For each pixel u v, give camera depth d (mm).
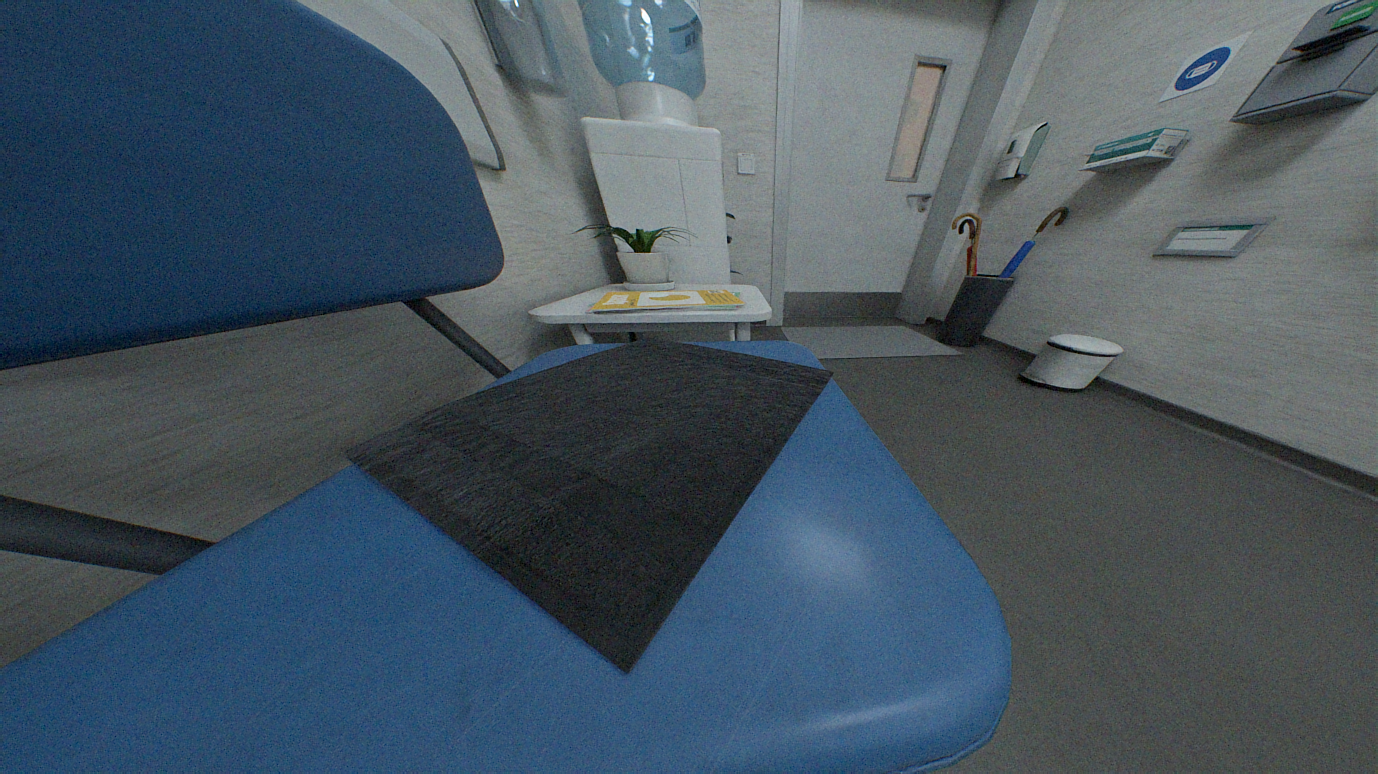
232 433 214
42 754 85
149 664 103
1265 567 504
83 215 118
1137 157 918
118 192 124
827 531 157
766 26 1100
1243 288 809
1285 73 676
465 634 113
